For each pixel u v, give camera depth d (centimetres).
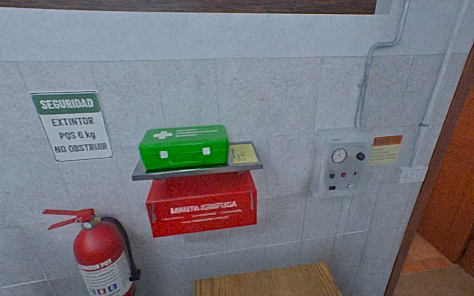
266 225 119.7
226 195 88.6
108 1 79.4
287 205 116.8
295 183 112.3
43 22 72.0
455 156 210.4
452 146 212.2
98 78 80.0
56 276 109.6
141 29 76.8
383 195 125.9
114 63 79.0
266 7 88.3
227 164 80.7
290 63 89.3
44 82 77.8
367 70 93.5
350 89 97.8
